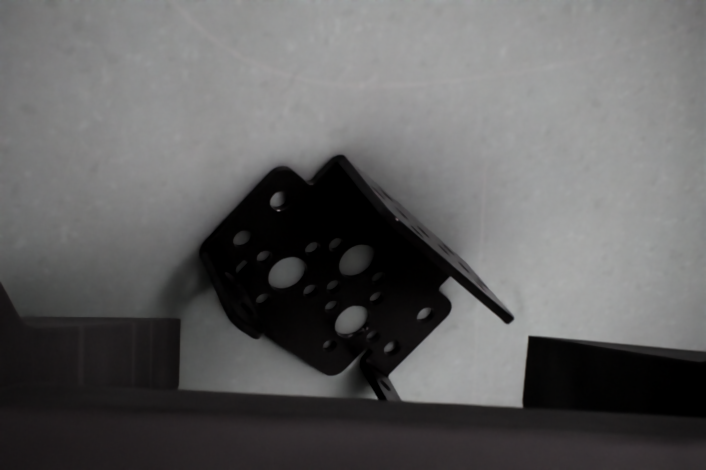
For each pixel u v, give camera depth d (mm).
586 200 229
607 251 240
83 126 178
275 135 192
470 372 245
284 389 227
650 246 244
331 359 224
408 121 201
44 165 179
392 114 199
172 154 186
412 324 227
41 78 171
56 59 170
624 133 222
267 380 223
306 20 182
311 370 227
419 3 188
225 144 189
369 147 201
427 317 229
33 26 166
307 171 199
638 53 212
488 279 231
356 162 202
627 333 258
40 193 181
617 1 204
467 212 218
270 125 190
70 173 181
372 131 199
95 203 186
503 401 255
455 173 212
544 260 234
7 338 92
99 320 126
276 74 185
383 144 202
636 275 247
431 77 197
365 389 236
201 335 211
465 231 221
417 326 228
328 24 184
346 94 193
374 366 230
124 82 176
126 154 183
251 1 177
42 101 173
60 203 184
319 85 190
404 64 194
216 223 198
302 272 211
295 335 217
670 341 265
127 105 179
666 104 222
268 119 190
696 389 98
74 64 171
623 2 204
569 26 203
